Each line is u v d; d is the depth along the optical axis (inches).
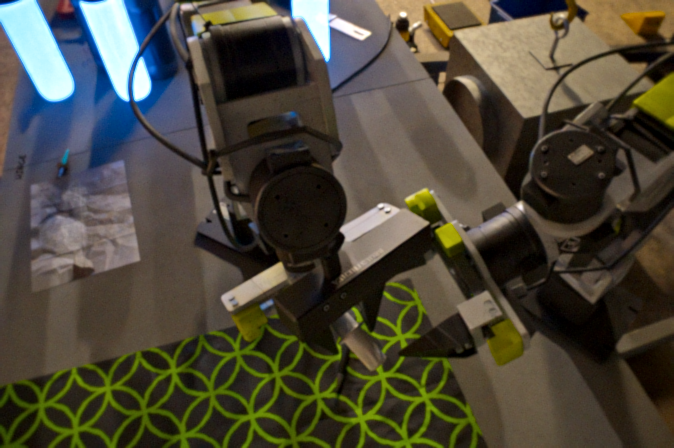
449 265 17.21
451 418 24.94
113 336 27.97
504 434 24.42
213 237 31.62
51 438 24.52
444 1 108.45
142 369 26.74
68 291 29.79
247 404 25.54
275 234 12.03
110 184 35.03
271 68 13.08
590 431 24.37
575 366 26.46
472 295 17.07
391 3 108.14
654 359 50.23
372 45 44.78
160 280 30.19
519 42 64.02
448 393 25.71
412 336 27.70
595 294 25.20
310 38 12.92
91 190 34.71
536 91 57.87
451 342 15.64
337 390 25.64
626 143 16.26
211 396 25.81
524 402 25.36
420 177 34.94
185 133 38.11
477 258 16.01
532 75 59.73
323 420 25.00
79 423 24.98
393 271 14.40
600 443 24.00
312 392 25.89
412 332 27.85
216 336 27.86
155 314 28.79
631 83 18.16
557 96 57.29
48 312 28.93
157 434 24.65
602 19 103.86
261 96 12.50
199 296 29.48
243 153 12.90
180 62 43.76
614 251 23.09
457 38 64.98
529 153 60.27
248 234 31.28
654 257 67.17
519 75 59.75
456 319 15.88
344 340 17.20
